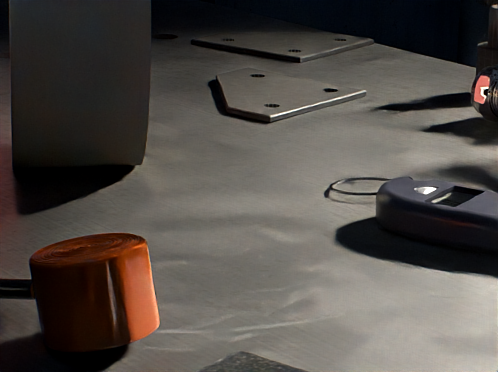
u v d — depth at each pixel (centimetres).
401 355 41.8
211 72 76.1
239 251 49.5
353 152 62.5
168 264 47.8
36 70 51.6
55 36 51.4
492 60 73.1
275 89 71.7
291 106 68.5
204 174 58.0
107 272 39.3
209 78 74.7
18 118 52.5
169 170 58.3
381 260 49.5
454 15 279.7
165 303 44.5
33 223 51.0
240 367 34.1
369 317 44.5
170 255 48.7
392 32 269.0
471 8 285.5
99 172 57.5
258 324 43.4
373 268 48.7
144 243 40.6
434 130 67.0
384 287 47.0
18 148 53.9
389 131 66.3
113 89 52.8
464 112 70.7
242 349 41.5
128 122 53.9
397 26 269.5
